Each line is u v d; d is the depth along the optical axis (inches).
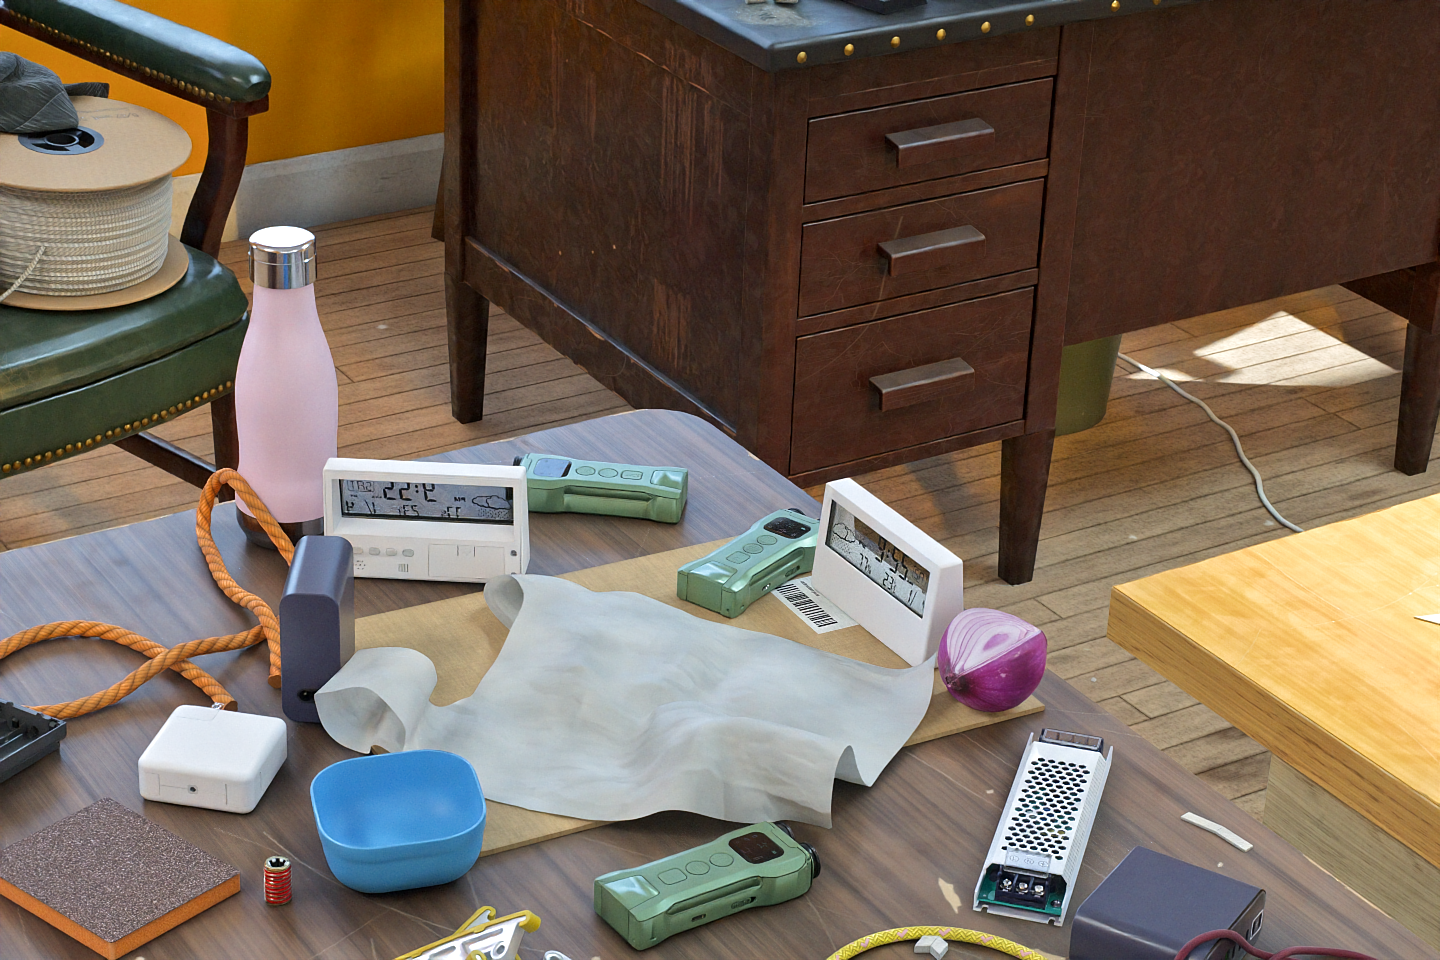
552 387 164.35
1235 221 144.15
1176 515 153.35
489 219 152.39
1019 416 141.21
